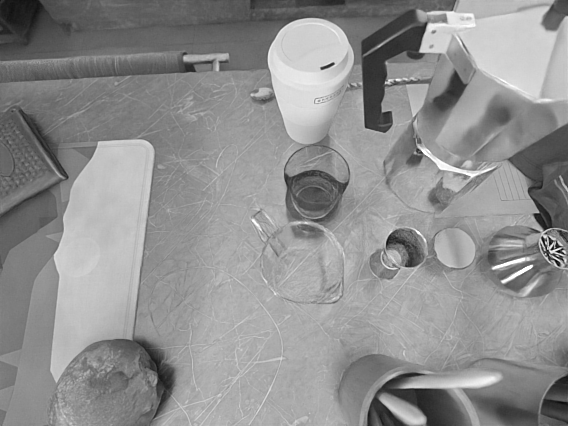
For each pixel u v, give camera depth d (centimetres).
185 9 159.6
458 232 36.6
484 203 40.7
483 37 21.3
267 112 46.2
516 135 24.5
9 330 36.0
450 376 16.7
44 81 49.0
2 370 34.5
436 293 36.9
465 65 22.0
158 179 42.7
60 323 36.2
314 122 38.1
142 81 48.6
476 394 30.2
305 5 162.2
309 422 32.7
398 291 37.1
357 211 40.6
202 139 44.8
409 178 37.3
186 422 32.8
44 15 178.6
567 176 41.6
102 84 48.5
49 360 34.8
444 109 26.7
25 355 35.0
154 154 43.8
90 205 41.2
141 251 39.0
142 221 40.3
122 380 29.6
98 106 47.1
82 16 160.2
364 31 169.8
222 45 167.9
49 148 43.9
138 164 43.2
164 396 33.7
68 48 169.3
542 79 20.0
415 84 47.5
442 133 28.6
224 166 43.2
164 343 35.5
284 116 39.8
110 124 45.9
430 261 38.0
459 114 25.4
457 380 15.9
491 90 21.6
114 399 28.6
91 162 43.5
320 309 36.5
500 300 36.5
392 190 41.6
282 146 44.2
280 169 42.9
